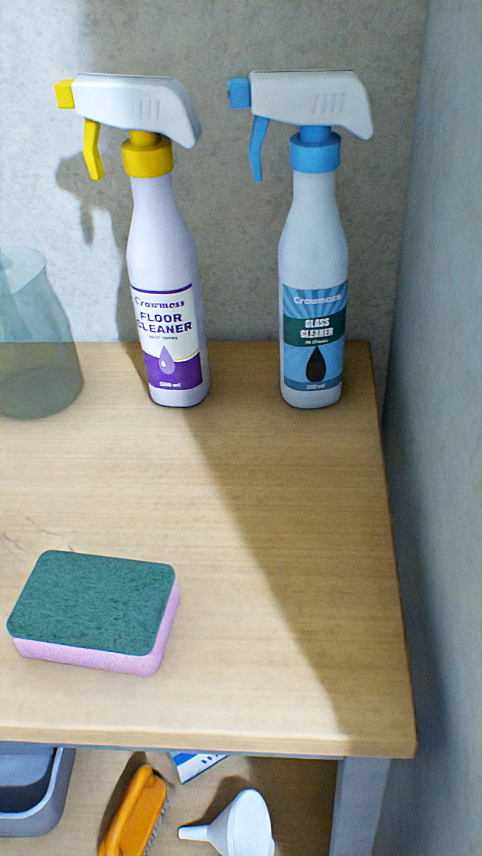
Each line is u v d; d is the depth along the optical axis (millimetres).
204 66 545
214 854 827
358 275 658
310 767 896
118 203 626
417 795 516
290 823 848
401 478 605
